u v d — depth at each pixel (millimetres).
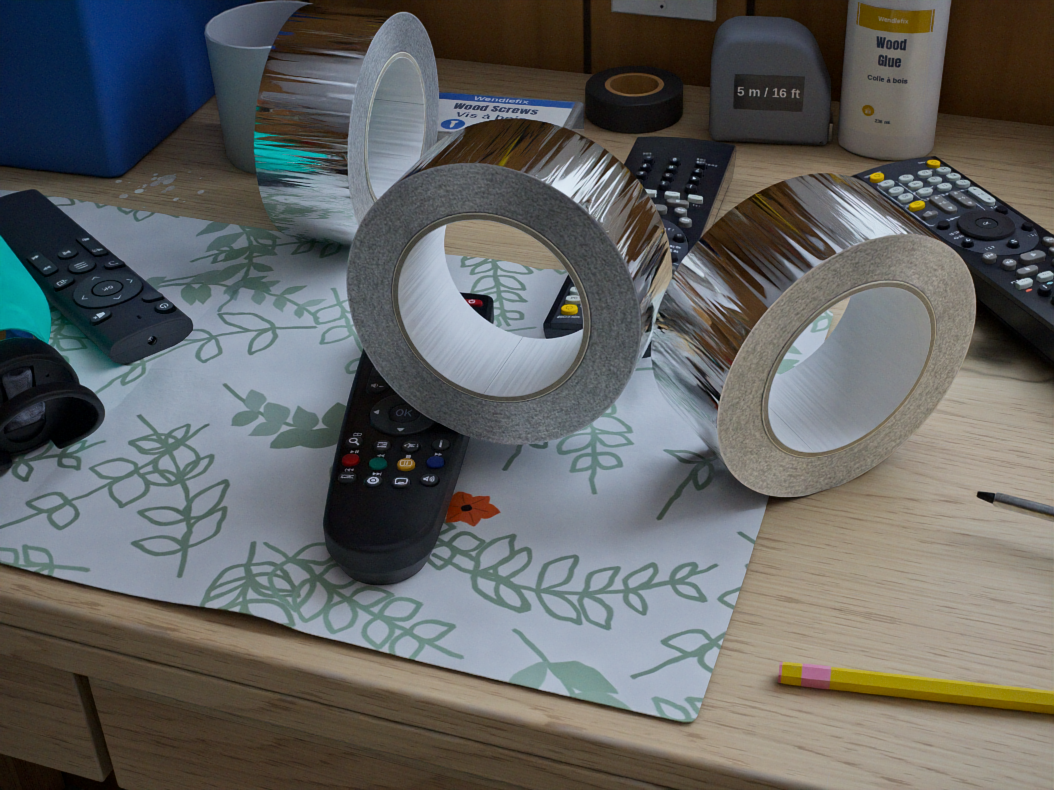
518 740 545
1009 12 888
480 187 578
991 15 893
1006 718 531
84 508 641
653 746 527
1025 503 599
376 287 615
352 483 611
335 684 561
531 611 582
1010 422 673
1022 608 576
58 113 880
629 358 595
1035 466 647
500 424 629
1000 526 616
